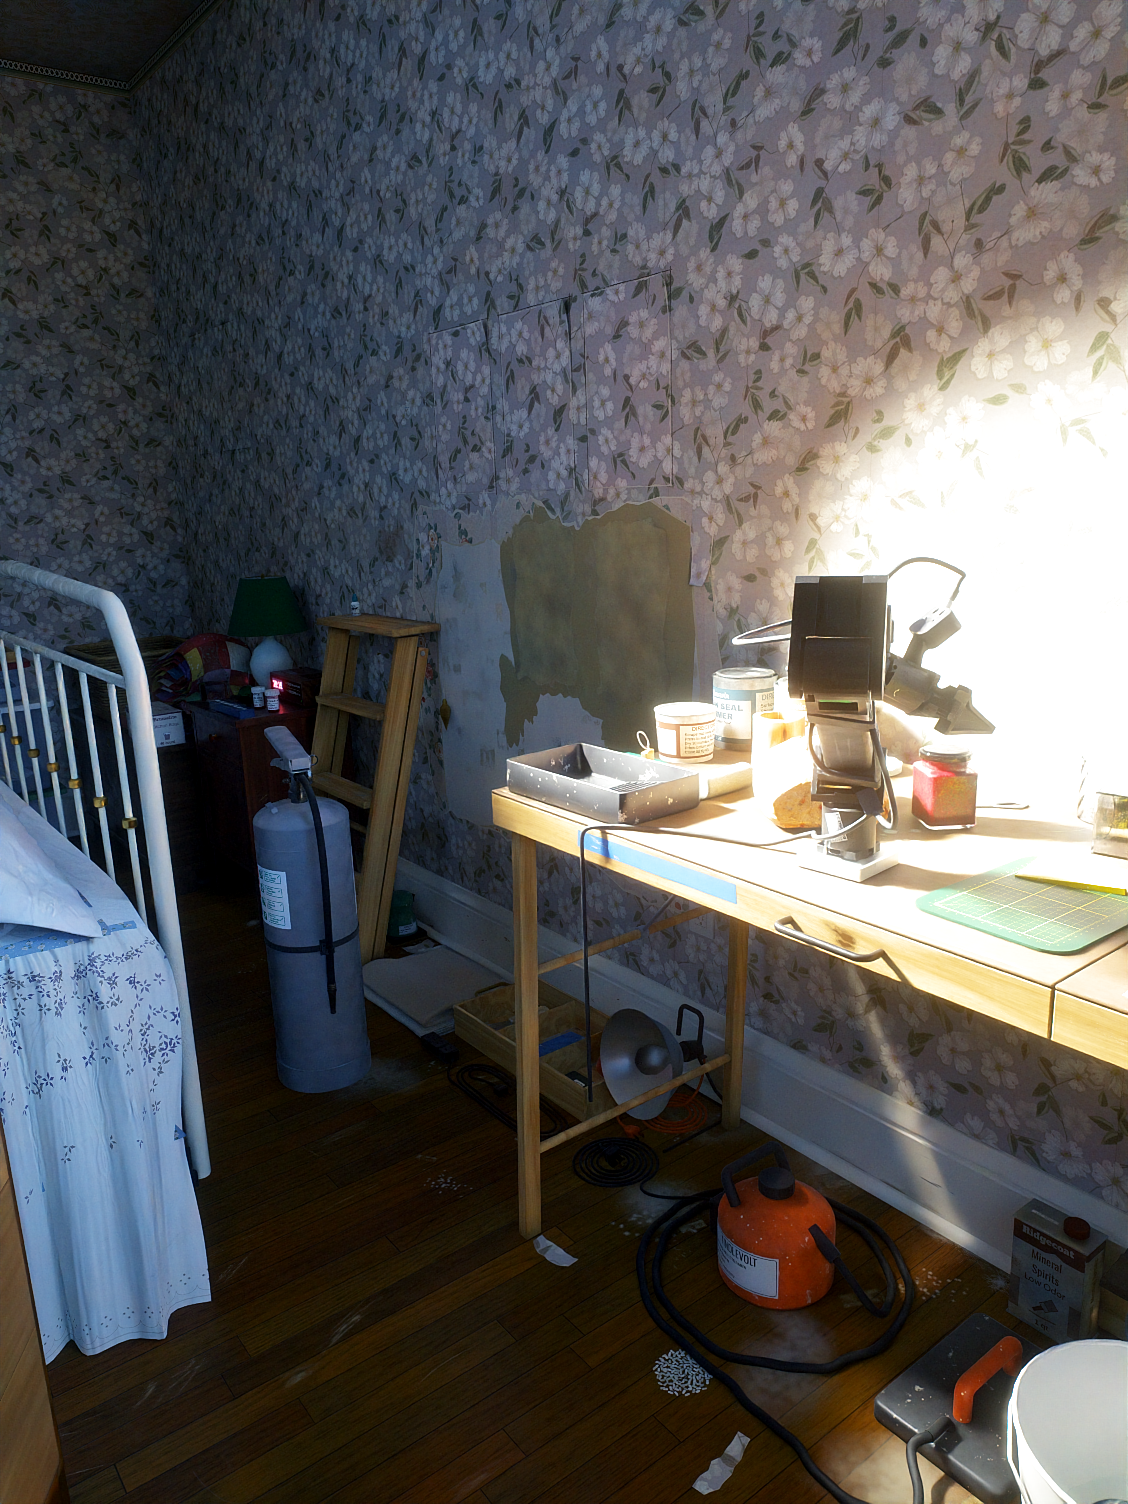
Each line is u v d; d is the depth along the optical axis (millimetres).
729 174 1821
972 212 1498
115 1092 1580
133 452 4132
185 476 4142
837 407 1730
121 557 4169
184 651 3458
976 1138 1761
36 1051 1530
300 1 2844
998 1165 1717
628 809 1423
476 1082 2333
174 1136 1696
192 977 2904
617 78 1987
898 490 1668
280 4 2931
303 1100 2289
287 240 3137
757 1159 1734
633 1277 1739
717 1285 1715
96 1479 1414
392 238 2688
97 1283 1605
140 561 4215
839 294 1691
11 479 3895
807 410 1778
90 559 4102
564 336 2229
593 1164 2026
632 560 2184
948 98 1497
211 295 3644
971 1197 1765
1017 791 1529
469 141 2372
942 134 1513
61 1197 1557
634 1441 1440
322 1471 1413
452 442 2631
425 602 2868
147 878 3690
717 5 1780
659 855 1349
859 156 1622
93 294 3958
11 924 1543
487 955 2891
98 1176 1589
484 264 2406
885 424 1666
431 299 2597
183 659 3487
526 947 1690
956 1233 1792
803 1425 1455
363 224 2786
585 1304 1686
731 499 1944
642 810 1439
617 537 2208
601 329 2138
